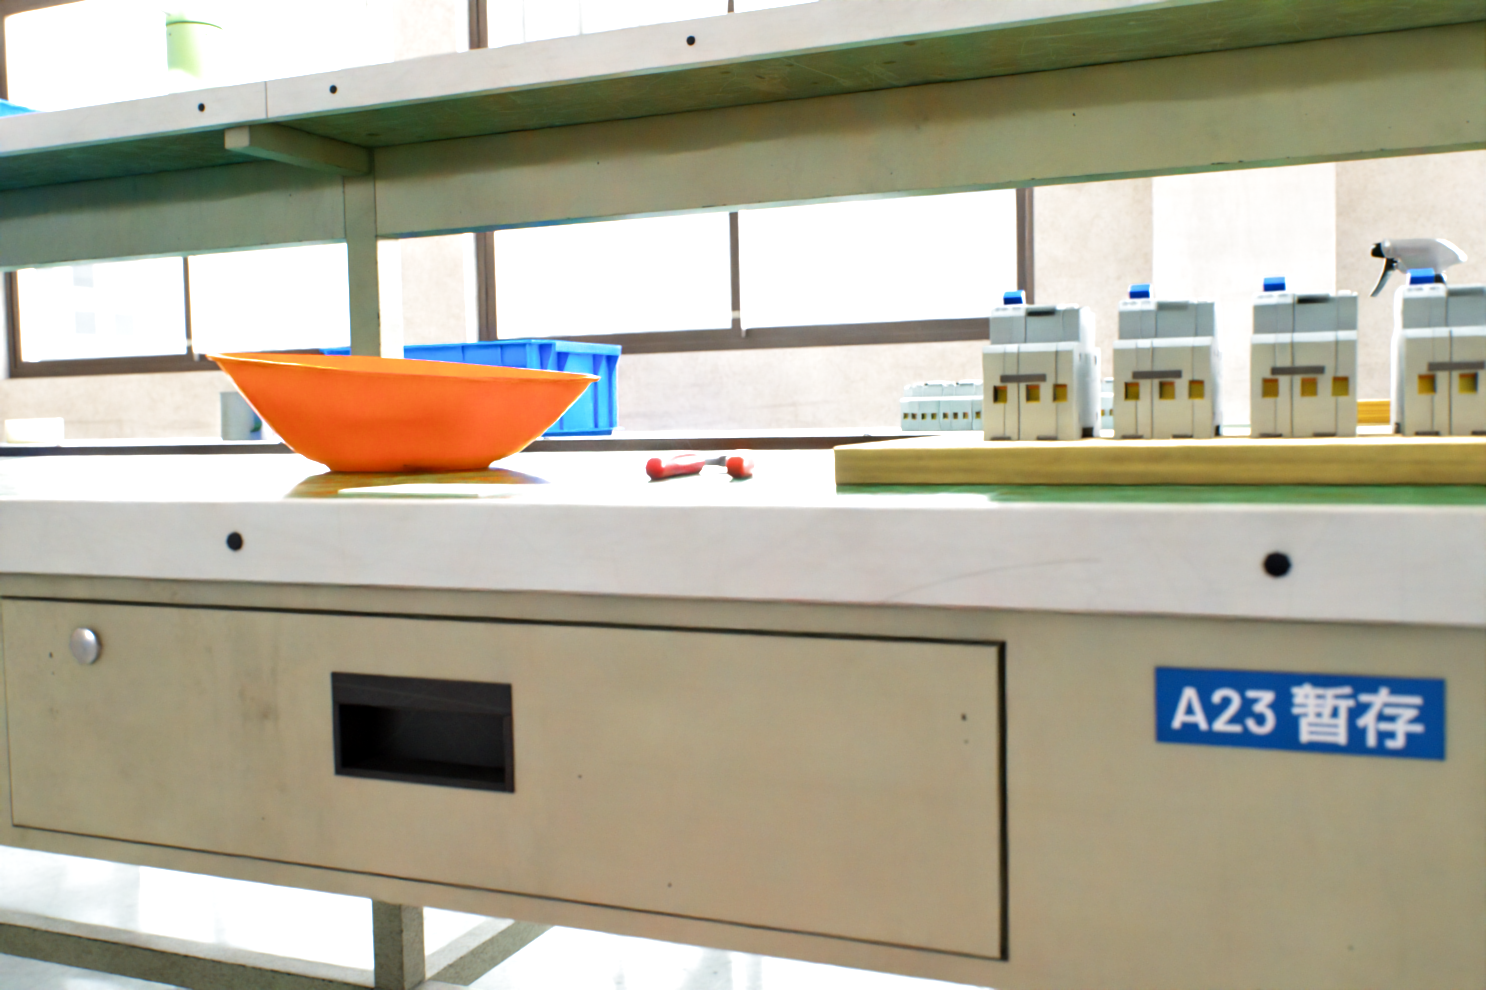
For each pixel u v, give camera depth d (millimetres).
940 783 497
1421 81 1045
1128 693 471
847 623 509
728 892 533
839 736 511
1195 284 4078
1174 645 465
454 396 855
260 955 1586
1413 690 436
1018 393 669
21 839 686
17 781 681
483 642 570
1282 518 430
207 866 639
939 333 4707
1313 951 454
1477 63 1030
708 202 1278
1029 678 484
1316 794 450
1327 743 447
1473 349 593
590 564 527
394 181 1412
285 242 1471
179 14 1605
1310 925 453
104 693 655
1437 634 433
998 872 491
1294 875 454
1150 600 447
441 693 578
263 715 618
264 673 616
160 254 1547
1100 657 474
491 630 568
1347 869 448
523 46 1128
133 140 1359
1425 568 415
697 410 4995
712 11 1191
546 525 534
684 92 1204
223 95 1251
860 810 510
